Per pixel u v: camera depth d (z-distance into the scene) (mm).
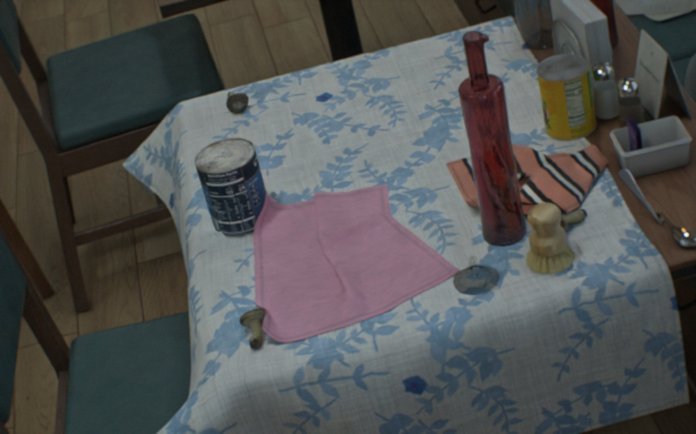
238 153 1988
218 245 2007
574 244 1839
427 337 1758
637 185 1919
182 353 2305
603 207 1892
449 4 4182
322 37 4172
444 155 2080
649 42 2010
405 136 2147
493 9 3409
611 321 1773
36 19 4747
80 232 3177
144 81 3141
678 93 2020
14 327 2159
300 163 2145
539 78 2017
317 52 4099
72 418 2225
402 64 2335
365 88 2295
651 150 1905
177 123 2348
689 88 2556
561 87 1994
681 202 1866
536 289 1773
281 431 1794
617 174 1951
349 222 1985
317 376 1755
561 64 2024
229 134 2262
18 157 3961
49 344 2382
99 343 2374
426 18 4137
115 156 3087
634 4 2959
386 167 2086
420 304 1799
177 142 2311
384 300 1823
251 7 4450
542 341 1773
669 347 1807
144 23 4524
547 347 1779
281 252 1961
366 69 2343
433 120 2169
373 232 1945
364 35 4127
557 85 1994
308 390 1758
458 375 1774
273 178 2126
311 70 2377
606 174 1954
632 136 1925
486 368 1779
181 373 2263
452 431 1820
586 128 2037
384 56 2364
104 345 2366
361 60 2367
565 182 1927
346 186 2066
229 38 4298
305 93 2321
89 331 3205
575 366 1802
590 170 1942
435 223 1943
